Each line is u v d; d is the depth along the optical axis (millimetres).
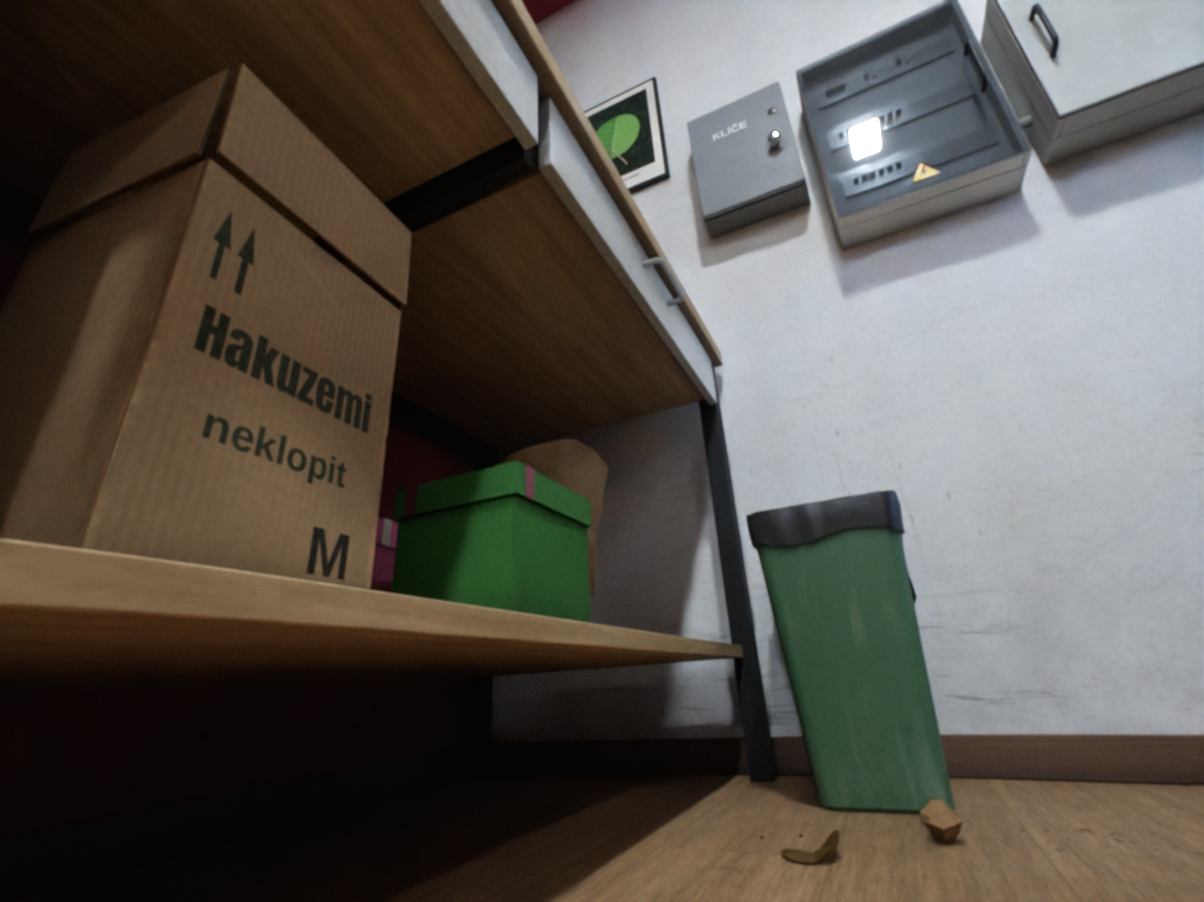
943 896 458
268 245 433
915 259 1261
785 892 479
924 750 718
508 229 764
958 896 457
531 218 748
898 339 1216
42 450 338
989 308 1157
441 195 692
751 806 798
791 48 1645
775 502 1211
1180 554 906
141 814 727
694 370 1121
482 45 559
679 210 1617
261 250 426
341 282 500
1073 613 936
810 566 836
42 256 446
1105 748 863
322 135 622
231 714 849
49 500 315
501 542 570
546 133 682
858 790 736
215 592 242
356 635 329
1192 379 977
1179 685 858
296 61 550
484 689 1279
